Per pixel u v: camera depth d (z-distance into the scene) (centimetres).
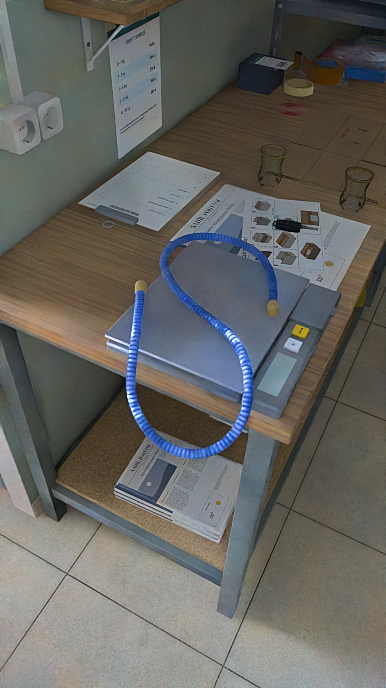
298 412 80.6
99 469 149.4
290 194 125.0
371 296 227.8
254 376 81.5
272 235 112.8
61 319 92.8
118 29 100.8
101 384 167.3
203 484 141.8
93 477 147.6
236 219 116.7
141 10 90.2
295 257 107.7
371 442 183.1
